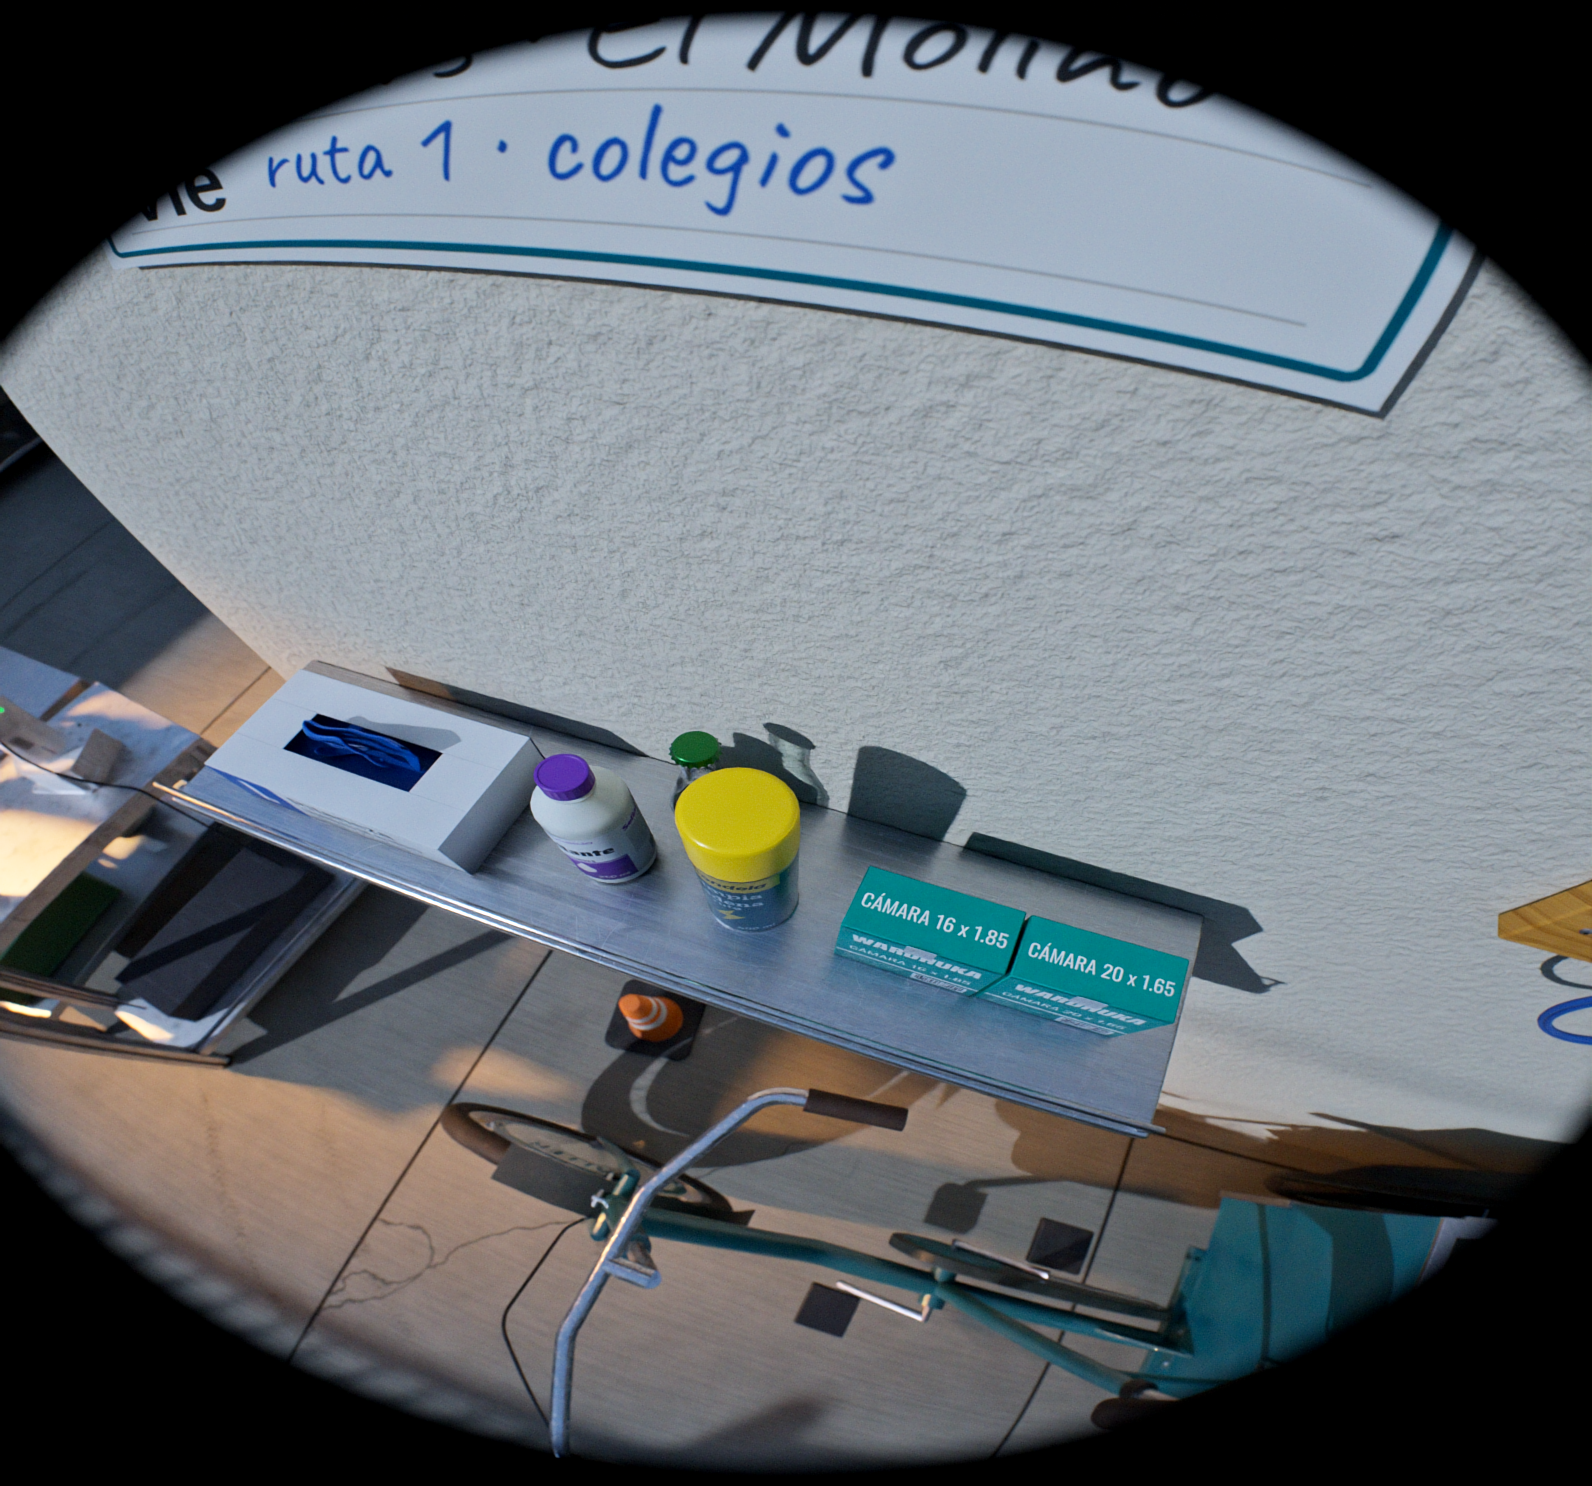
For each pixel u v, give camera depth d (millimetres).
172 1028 1609
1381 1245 843
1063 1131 1624
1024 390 241
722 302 246
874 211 194
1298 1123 1290
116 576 2710
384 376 330
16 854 1113
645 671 514
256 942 1690
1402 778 348
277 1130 1615
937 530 311
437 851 536
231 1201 1512
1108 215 175
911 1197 1551
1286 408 214
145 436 445
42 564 2775
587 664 534
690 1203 1144
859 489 305
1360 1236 895
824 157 183
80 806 1166
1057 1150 1601
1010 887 584
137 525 578
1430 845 388
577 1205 1079
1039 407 245
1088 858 549
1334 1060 830
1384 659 288
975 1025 524
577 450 338
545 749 661
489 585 478
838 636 403
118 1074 1670
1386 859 416
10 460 2966
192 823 1848
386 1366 1317
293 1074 1692
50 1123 1579
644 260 230
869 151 178
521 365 300
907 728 466
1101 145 159
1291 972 622
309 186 232
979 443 266
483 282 266
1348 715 324
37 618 2592
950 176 179
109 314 339
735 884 443
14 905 1060
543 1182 1091
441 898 548
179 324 334
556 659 544
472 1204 1537
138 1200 1492
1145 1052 510
